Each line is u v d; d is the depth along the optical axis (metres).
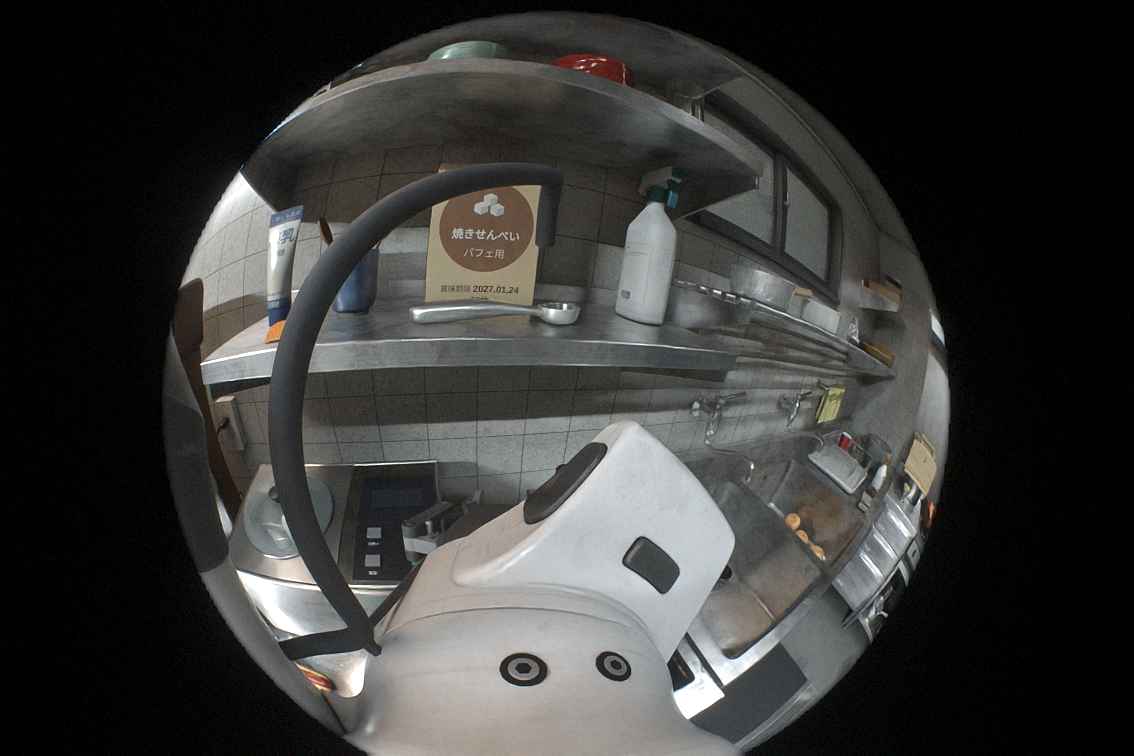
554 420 0.690
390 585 0.308
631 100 0.202
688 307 0.548
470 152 0.395
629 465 0.084
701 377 0.469
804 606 0.462
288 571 0.259
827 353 1.017
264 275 0.344
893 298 0.779
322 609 0.275
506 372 0.605
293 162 0.226
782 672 0.758
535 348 0.303
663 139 0.284
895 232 0.620
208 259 0.223
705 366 0.387
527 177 0.063
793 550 0.669
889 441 1.152
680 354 0.364
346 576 0.296
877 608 0.639
